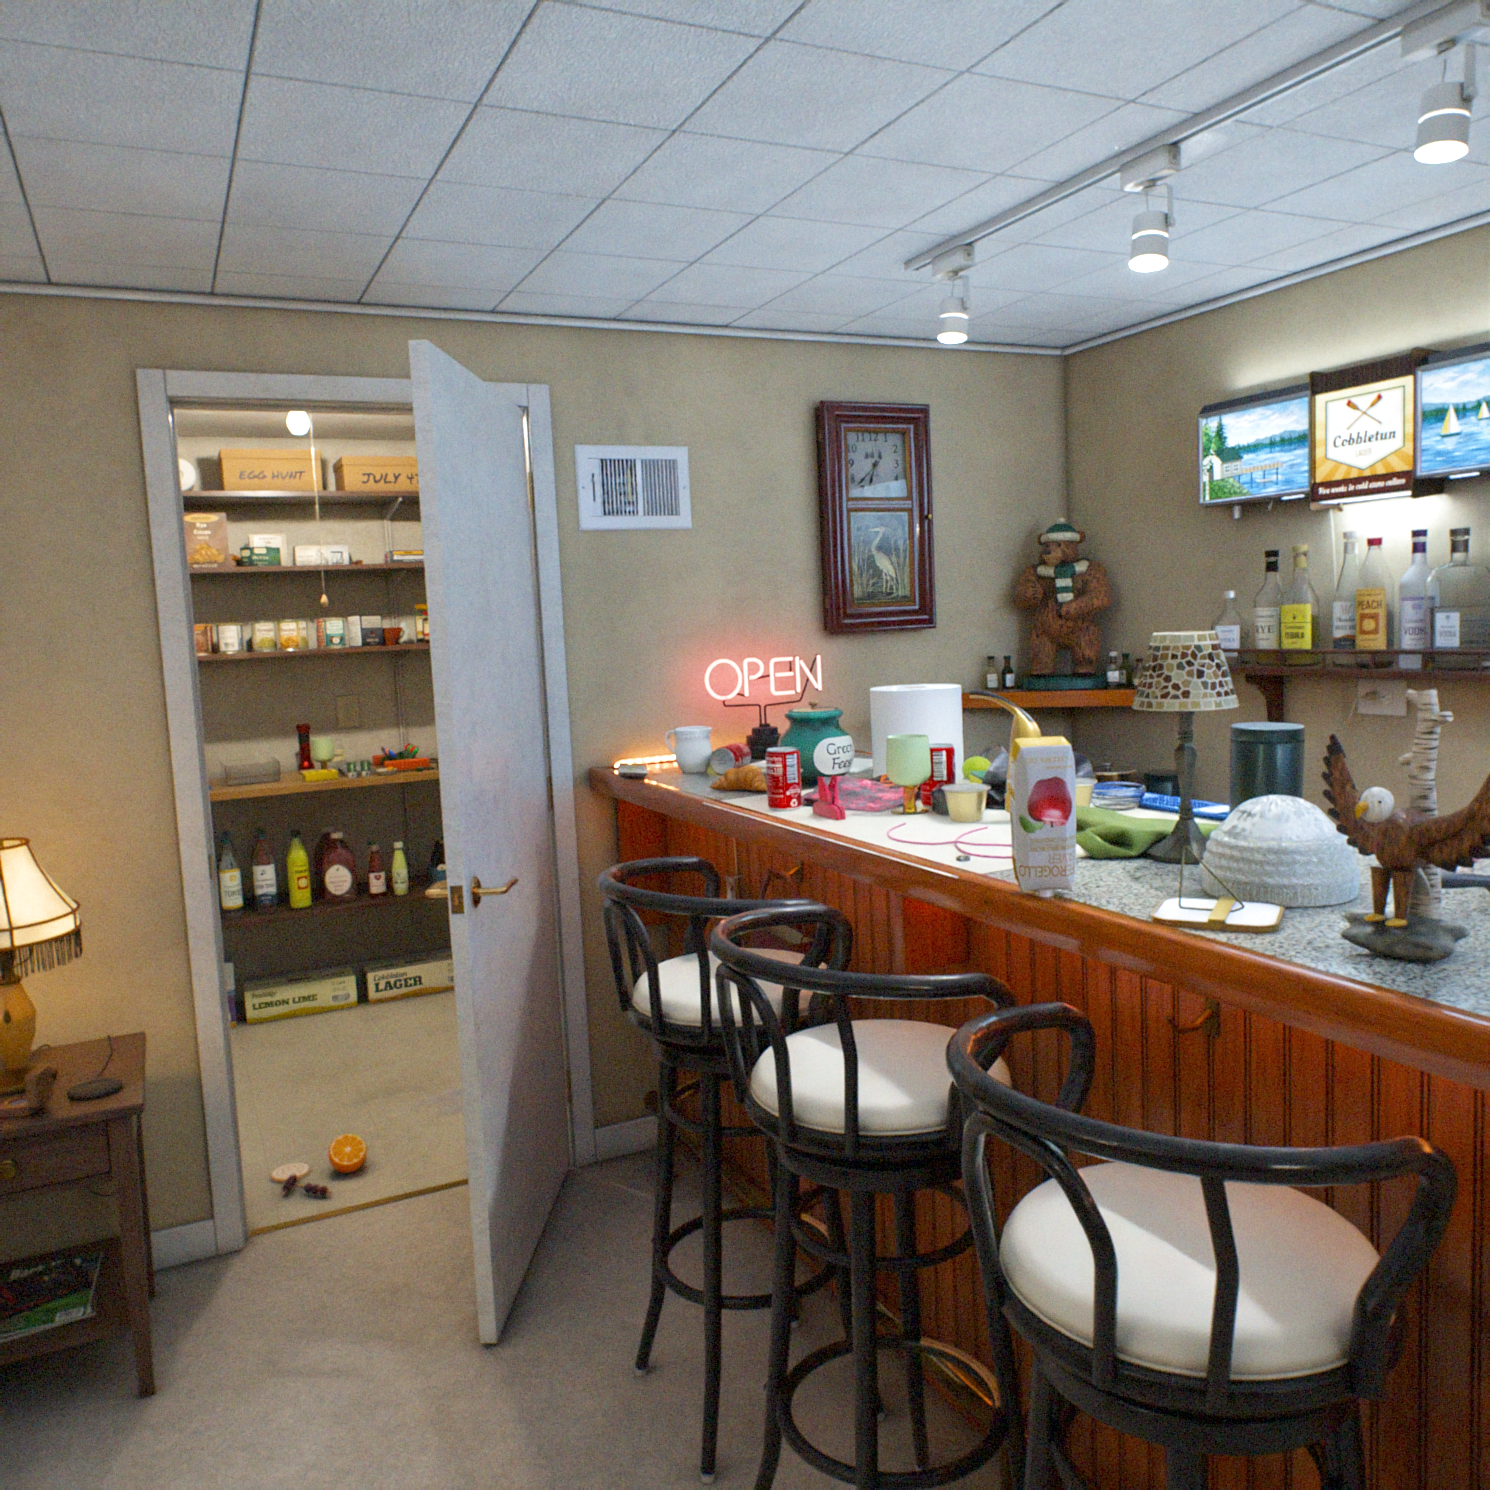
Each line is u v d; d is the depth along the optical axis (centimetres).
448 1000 479.4
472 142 195.9
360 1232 297.6
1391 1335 111.5
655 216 236.5
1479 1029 105.6
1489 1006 111.5
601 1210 302.9
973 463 368.7
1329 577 301.7
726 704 338.6
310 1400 233.3
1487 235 259.9
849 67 175.5
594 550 319.2
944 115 194.3
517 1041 274.6
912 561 355.4
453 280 273.5
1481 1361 129.1
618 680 324.5
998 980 156.1
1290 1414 106.2
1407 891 126.3
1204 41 172.6
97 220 224.0
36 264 248.1
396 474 470.0
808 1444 172.4
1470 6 157.7
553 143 197.9
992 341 364.7
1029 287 303.4
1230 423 313.0
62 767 269.9
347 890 466.6
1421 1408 136.1
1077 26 166.0
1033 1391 130.5
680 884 323.3
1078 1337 112.6
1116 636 370.2
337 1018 463.6
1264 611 307.6
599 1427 221.5
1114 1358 108.1
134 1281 234.0
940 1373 201.1
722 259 267.0
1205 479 321.9
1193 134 203.2
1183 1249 119.3
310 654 457.1
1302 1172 98.9
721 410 332.0
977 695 219.9
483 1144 243.2
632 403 321.0
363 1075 402.8
